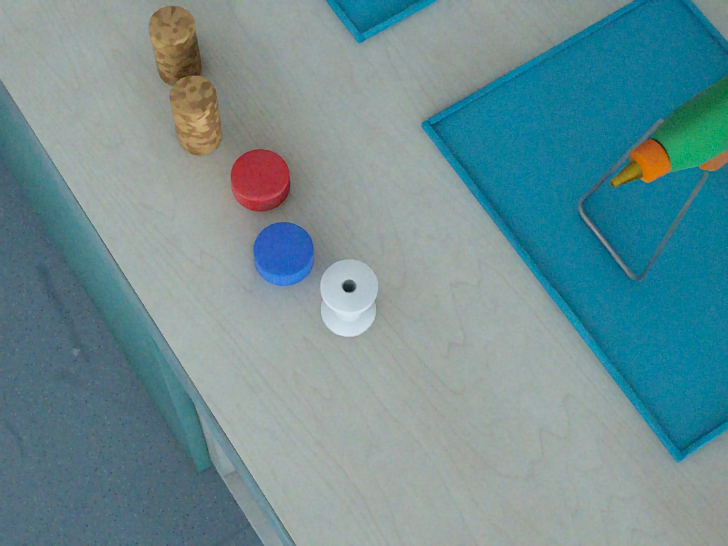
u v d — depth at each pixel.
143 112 0.731
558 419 0.666
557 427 0.664
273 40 0.749
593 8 0.758
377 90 0.737
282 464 0.656
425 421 0.665
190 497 1.522
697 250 0.699
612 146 0.722
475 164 0.717
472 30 0.752
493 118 0.728
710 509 0.649
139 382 1.574
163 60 0.714
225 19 0.754
